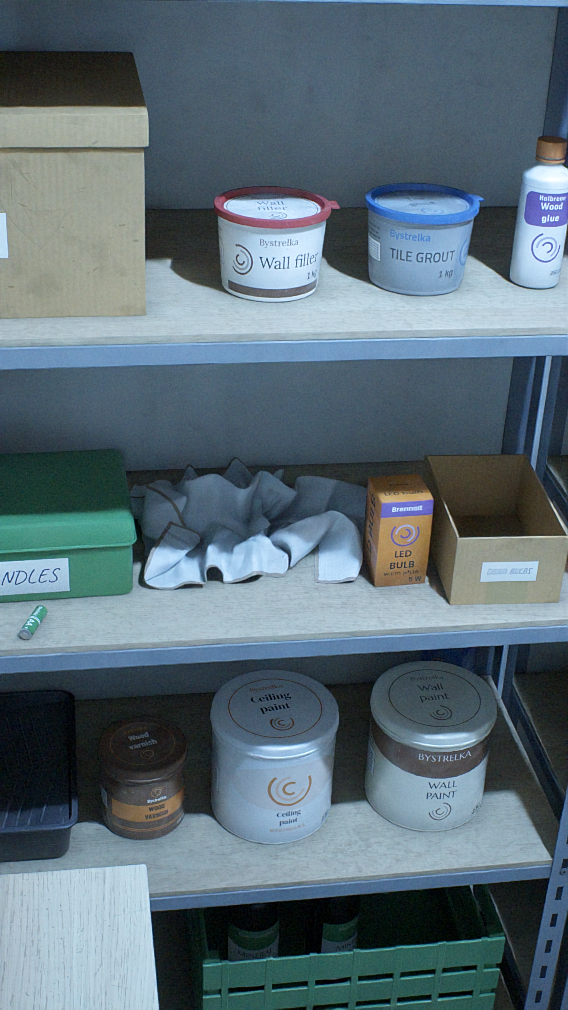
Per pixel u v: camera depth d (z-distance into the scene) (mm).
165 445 1804
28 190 1259
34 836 1671
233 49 1561
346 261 1497
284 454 1837
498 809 1813
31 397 1741
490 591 1552
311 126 1620
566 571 1629
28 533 1482
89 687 1983
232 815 1738
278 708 1728
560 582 1555
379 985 1867
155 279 1426
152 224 1583
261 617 1521
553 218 1402
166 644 1477
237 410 1794
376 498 1546
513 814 1805
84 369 1732
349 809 1802
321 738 1682
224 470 1779
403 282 1405
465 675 1803
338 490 1710
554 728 1967
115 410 1768
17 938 1181
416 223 1366
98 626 1493
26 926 1193
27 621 1472
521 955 2105
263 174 1640
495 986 1905
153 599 1544
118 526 1498
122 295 1324
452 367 1809
